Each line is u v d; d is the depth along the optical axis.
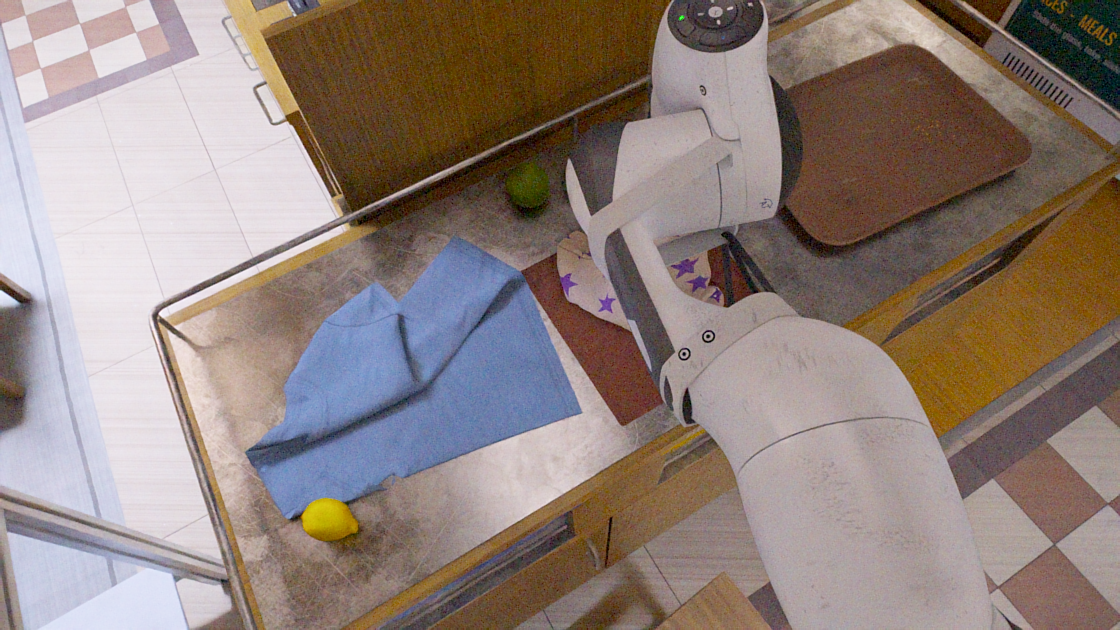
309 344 1.017
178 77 2.792
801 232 1.077
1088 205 2.273
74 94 2.771
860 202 1.095
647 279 0.452
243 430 0.957
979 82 1.216
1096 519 1.787
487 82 1.041
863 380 0.358
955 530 0.318
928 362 2.025
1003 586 1.719
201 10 2.998
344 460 0.926
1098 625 1.667
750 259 0.542
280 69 0.847
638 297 0.445
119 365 2.148
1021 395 1.959
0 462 2.002
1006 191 1.097
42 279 2.319
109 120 2.688
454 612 1.068
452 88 1.014
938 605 0.298
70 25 2.990
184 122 2.663
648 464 0.982
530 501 0.890
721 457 1.285
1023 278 2.149
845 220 1.080
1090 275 2.143
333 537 0.847
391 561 0.861
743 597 0.998
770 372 0.375
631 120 1.211
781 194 0.513
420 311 1.036
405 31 0.899
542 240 1.092
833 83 1.224
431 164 1.114
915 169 1.123
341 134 0.973
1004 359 2.018
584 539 1.188
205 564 1.684
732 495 1.862
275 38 0.814
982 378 1.993
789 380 0.368
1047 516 1.797
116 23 2.981
